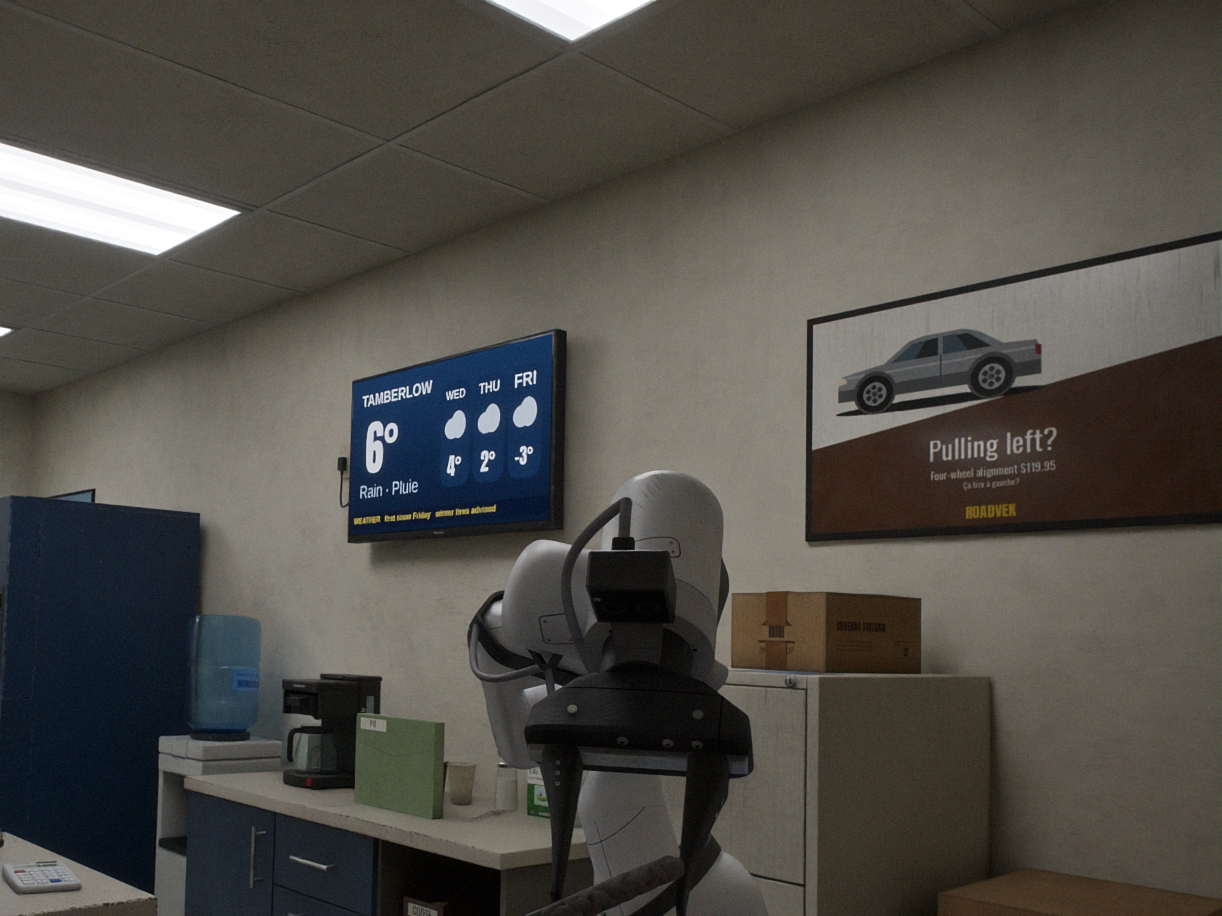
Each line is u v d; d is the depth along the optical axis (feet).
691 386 9.405
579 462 10.323
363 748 10.440
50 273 13.456
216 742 12.951
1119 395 6.887
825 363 8.419
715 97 8.617
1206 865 6.452
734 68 8.174
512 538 10.940
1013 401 7.364
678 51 7.962
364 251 12.341
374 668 12.504
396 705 12.172
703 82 8.392
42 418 20.418
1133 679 6.787
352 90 8.681
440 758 9.741
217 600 15.237
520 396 10.520
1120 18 7.038
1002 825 7.318
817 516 8.402
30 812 13.860
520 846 8.546
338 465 12.996
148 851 14.804
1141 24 6.946
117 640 14.612
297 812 10.305
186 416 16.198
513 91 8.619
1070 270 7.141
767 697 6.416
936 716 6.958
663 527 2.273
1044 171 7.337
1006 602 7.374
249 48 8.100
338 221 11.462
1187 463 6.592
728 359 9.137
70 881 6.005
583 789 3.737
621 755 2.037
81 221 11.622
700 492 2.362
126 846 14.618
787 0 7.291
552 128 9.225
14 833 13.733
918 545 7.846
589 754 2.058
